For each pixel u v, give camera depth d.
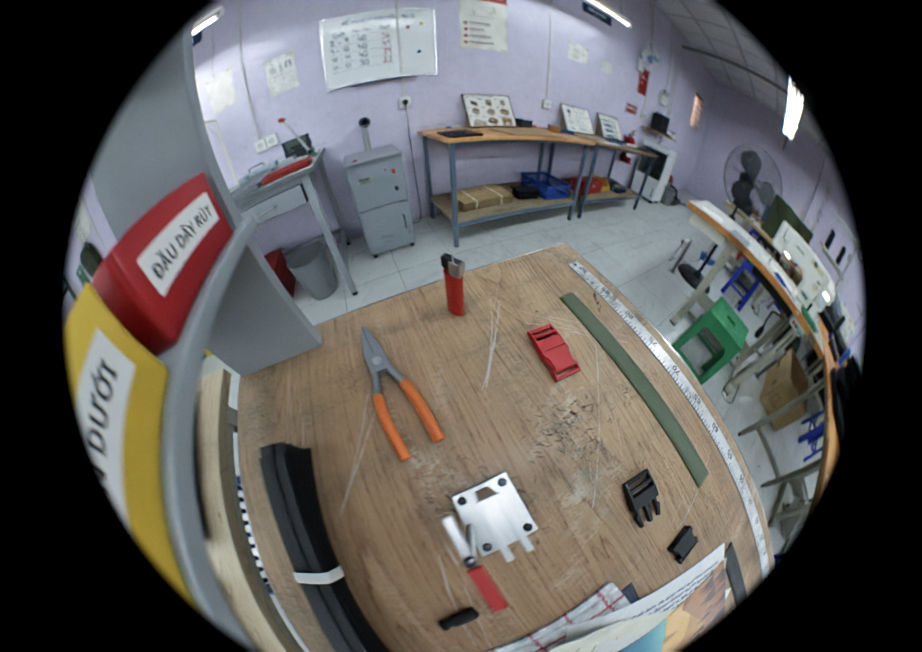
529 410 0.202
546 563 0.109
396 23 0.696
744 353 0.871
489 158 1.851
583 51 1.125
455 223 1.551
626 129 2.015
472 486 0.160
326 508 0.138
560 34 0.969
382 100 1.149
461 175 1.882
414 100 1.238
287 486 0.121
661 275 1.526
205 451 0.140
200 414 0.169
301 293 1.456
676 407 0.183
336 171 1.397
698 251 1.845
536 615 0.073
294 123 0.976
